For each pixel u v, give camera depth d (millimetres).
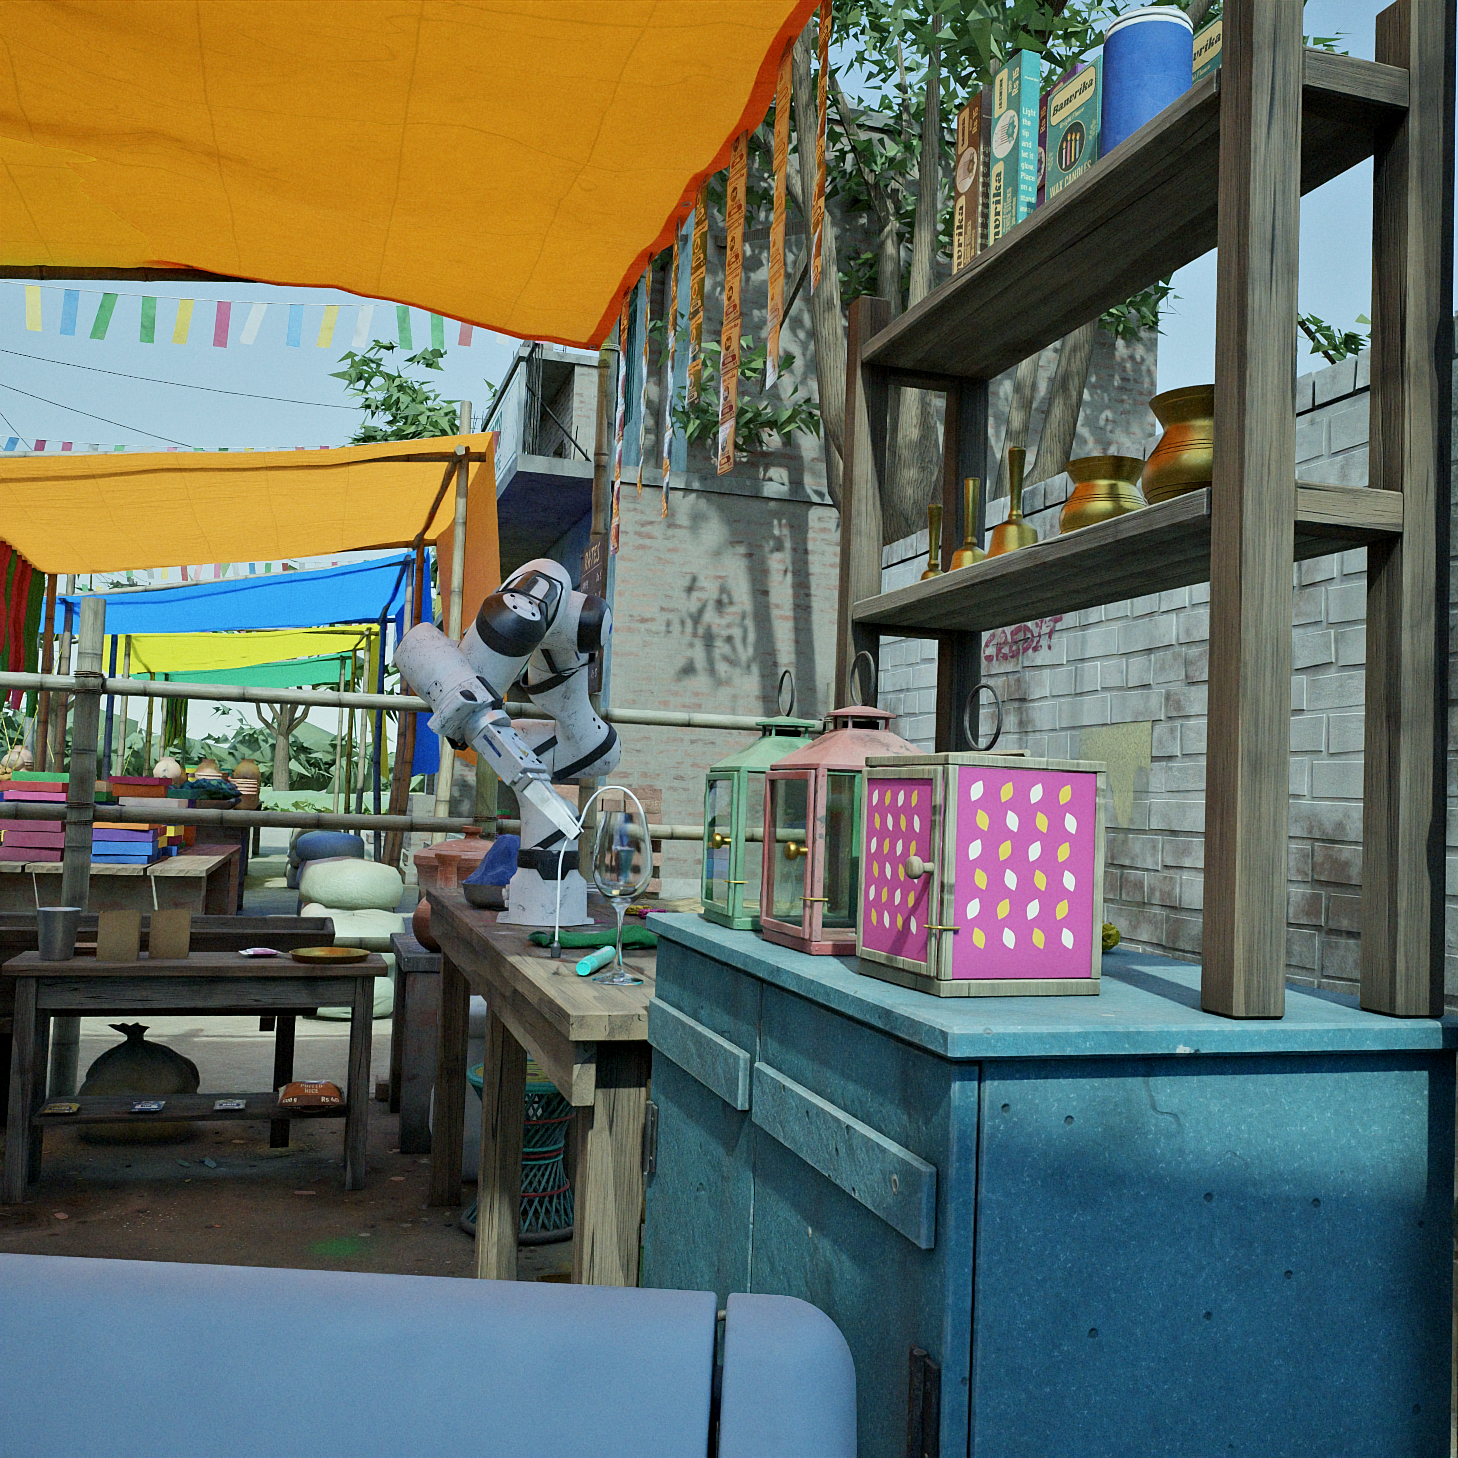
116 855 6022
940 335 1493
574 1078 1613
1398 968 938
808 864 1186
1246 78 938
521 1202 3355
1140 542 1056
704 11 2188
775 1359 425
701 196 2806
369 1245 3047
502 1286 450
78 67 2398
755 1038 1198
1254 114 929
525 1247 3076
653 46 2273
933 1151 857
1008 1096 847
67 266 3493
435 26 2202
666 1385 419
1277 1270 898
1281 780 913
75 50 2344
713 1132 1301
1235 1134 893
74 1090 4306
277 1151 3791
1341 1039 902
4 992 3649
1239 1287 890
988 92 1466
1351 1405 911
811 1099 1036
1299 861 2837
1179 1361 875
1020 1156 848
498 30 2198
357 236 3161
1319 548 1052
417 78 2363
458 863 4128
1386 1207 925
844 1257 983
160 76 2374
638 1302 443
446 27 2206
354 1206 3325
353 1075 3467
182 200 3071
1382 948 952
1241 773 906
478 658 2003
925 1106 871
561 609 2268
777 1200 1123
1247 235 928
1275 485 921
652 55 2303
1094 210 1168
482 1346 427
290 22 2185
